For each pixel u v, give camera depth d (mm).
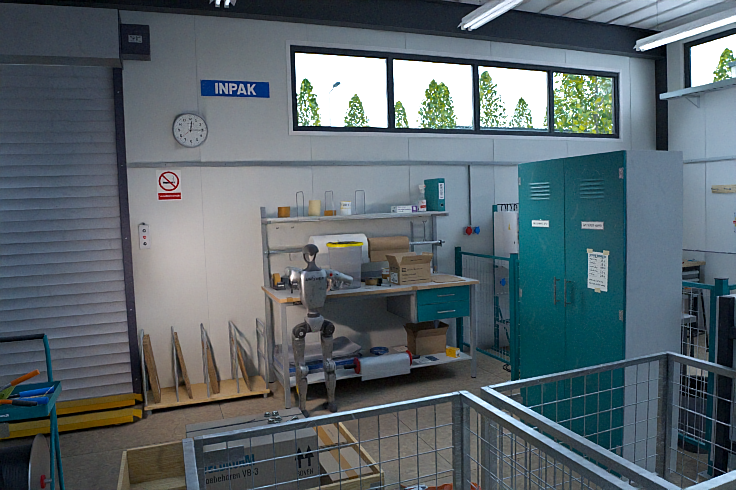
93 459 3435
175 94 4542
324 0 4865
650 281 2856
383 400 4400
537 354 3486
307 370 4081
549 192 3292
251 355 4902
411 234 5344
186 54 4555
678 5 5510
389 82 5267
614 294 2847
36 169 4148
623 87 6334
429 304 4672
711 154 5885
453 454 1575
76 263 4292
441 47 5428
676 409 2993
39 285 4196
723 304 1767
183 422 4042
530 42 5682
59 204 4223
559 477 3046
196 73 4600
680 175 2898
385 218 5266
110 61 4114
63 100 4189
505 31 5579
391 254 4892
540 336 3449
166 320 4618
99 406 4240
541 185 3359
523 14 5650
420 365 4679
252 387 4592
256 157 4822
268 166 4865
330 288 4500
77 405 4198
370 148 5210
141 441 3710
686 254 6265
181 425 3985
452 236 5590
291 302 4234
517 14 5622
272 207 4899
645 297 2849
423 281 4752
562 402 3278
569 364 3204
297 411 2894
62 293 4265
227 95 4696
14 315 4145
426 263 4755
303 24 4906
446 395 1546
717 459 1805
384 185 5284
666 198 2867
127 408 4352
